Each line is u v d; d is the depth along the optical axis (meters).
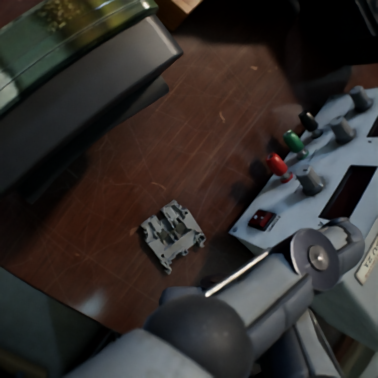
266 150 0.264
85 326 1.056
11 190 0.089
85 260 0.210
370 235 0.144
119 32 0.082
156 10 0.087
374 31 0.212
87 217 0.208
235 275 0.061
